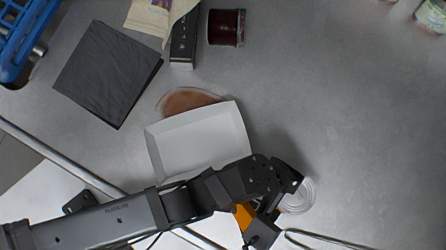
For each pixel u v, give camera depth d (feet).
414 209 3.394
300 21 3.548
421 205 3.397
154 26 3.533
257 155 2.470
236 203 2.528
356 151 3.441
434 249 3.360
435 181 3.416
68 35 3.537
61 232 2.257
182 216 2.385
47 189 3.669
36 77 3.501
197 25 3.498
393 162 3.432
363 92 3.489
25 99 3.483
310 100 3.482
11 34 3.515
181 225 2.388
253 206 2.717
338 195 3.406
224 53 3.519
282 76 3.501
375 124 3.463
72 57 3.509
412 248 3.362
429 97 3.486
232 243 3.369
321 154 3.439
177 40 3.293
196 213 2.596
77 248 2.264
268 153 3.439
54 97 3.484
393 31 3.543
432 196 3.404
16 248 2.219
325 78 3.500
